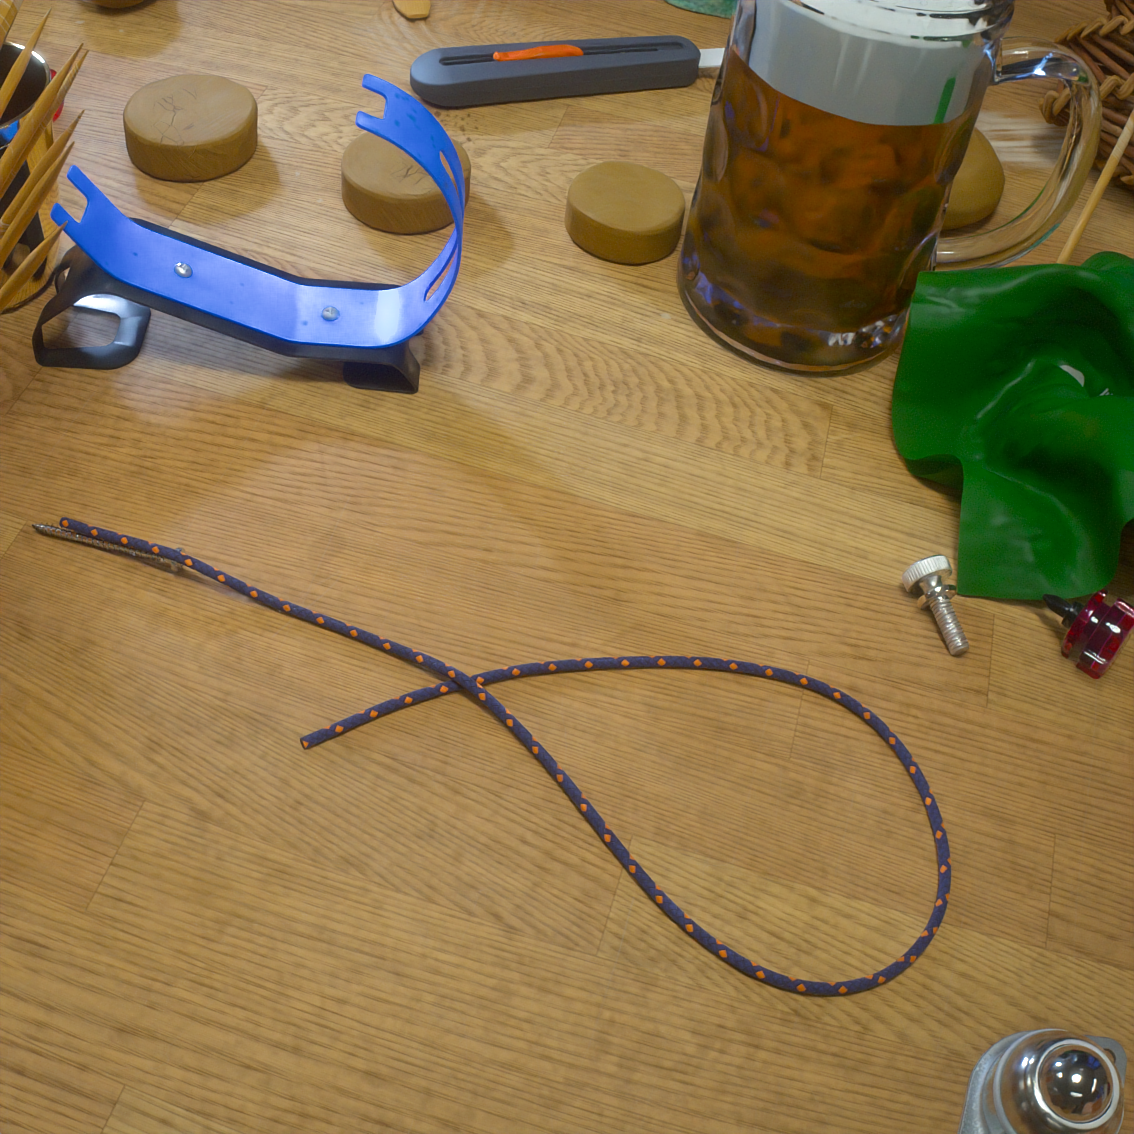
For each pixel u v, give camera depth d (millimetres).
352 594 498
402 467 542
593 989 392
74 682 468
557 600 497
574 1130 360
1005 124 734
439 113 720
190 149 658
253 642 482
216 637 483
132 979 392
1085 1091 330
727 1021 383
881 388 578
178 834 428
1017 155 711
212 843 426
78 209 658
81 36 777
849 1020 381
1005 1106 344
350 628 482
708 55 750
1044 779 439
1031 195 685
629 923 407
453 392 572
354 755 450
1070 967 389
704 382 579
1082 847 420
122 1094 366
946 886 408
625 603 496
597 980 394
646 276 628
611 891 415
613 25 793
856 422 563
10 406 563
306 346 565
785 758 449
